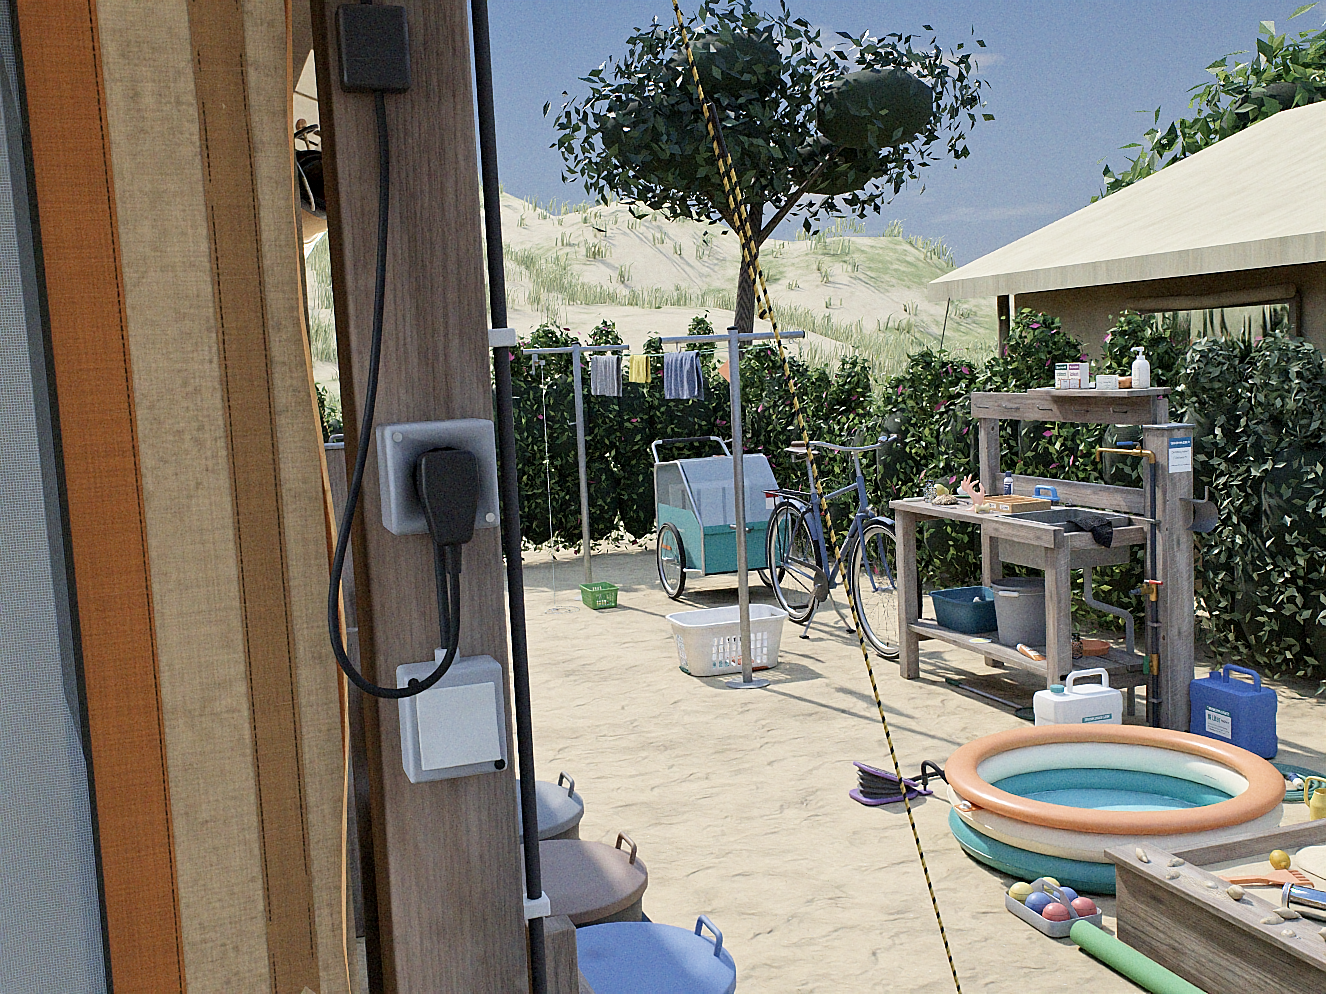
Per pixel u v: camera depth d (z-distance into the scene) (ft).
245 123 2.699
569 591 30.922
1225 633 20.106
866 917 12.521
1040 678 20.943
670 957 7.429
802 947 11.965
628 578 32.325
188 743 2.751
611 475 36.199
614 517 35.788
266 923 2.839
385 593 2.903
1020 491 20.847
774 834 14.757
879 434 30.716
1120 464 21.618
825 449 33.176
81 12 2.568
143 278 2.649
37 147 2.563
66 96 2.572
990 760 15.017
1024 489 20.743
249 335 2.739
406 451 2.730
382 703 2.923
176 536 2.710
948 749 17.511
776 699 20.453
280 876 2.841
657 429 36.312
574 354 29.253
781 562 28.444
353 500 2.690
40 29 2.548
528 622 27.477
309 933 2.886
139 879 2.737
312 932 2.889
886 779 15.583
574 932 4.818
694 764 17.410
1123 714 18.747
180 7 2.635
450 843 2.999
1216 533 20.683
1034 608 19.047
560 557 36.337
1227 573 20.233
